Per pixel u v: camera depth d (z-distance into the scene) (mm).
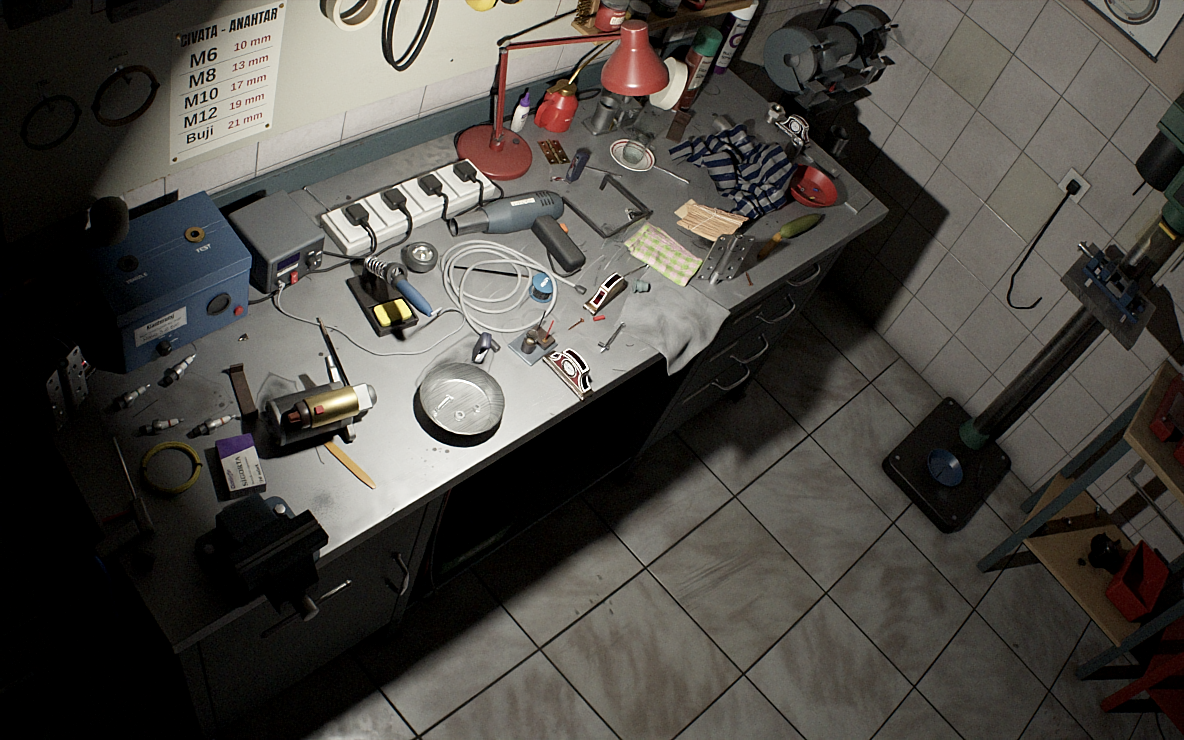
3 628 1450
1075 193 2696
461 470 1590
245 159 1693
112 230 1387
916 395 3365
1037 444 3165
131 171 1448
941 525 2990
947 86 2882
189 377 1525
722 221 2128
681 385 2406
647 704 2355
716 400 3054
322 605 1717
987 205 2960
